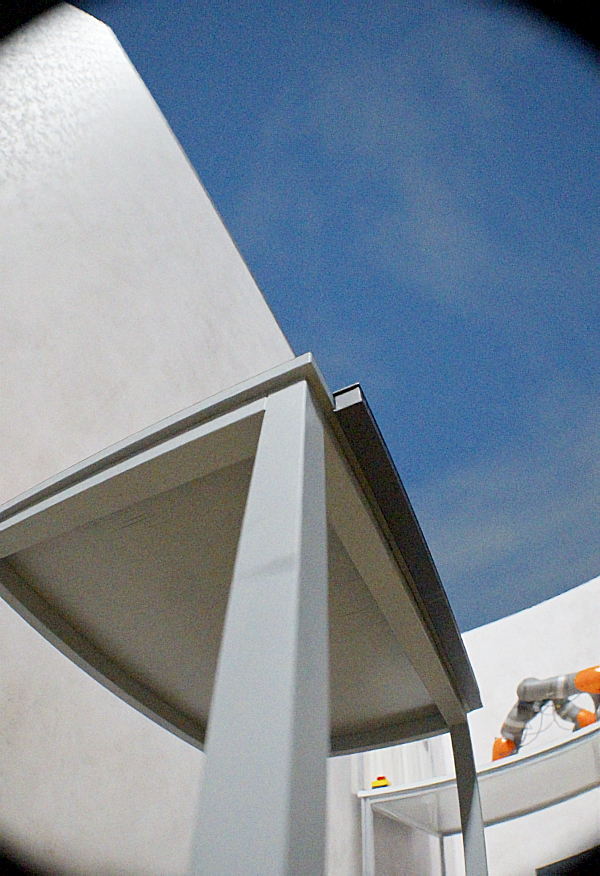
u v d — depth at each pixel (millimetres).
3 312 977
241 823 122
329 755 874
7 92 1074
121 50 2639
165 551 578
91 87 1861
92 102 1828
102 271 1532
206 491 523
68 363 1200
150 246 2032
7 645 686
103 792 691
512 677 4502
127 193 1958
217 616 647
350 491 465
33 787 550
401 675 731
